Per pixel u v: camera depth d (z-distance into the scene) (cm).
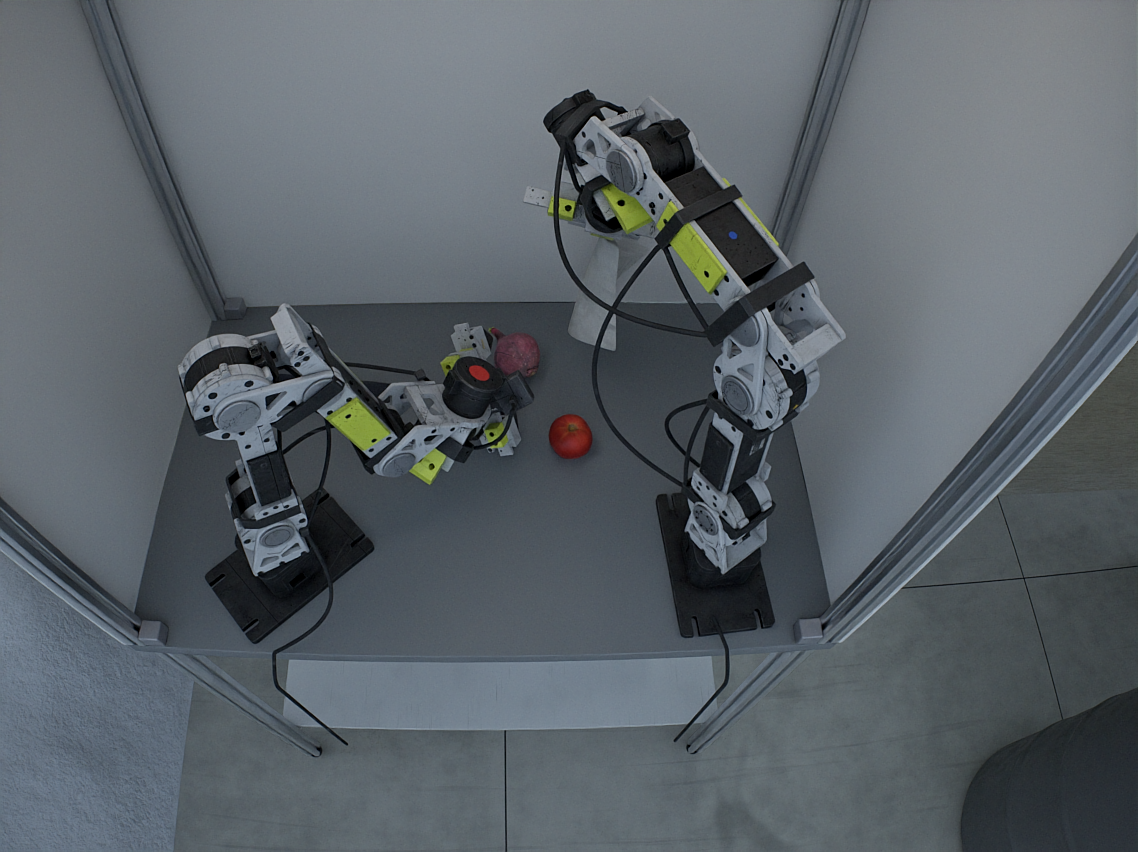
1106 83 43.5
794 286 64.1
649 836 159.9
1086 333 45.8
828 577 99.5
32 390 71.3
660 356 121.1
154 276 100.2
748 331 63.9
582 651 93.8
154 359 101.1
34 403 71.7
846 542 93.7
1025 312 56.1
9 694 129.5
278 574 89.6
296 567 92.0
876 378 85.0
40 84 67.7
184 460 106.5
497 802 163.0
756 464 84.4
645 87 93.1
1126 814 104.4
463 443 91.1
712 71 91.1
